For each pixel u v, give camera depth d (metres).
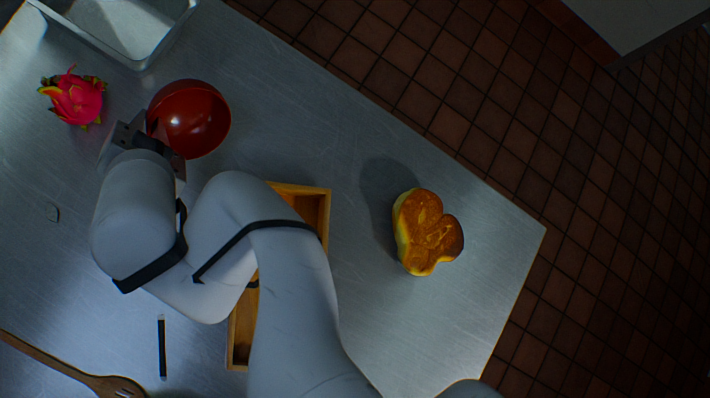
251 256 0.428
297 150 0.927
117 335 0.777
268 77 0.935
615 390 2.124
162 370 0.784
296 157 0.924
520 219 1.043
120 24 0.865
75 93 0.731
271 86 0.934
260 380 0.338
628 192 2.340
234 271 0.426
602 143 2.337
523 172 2.156
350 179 0.947
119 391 0.752
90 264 0.784
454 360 0.944
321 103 0.957
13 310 0.725
